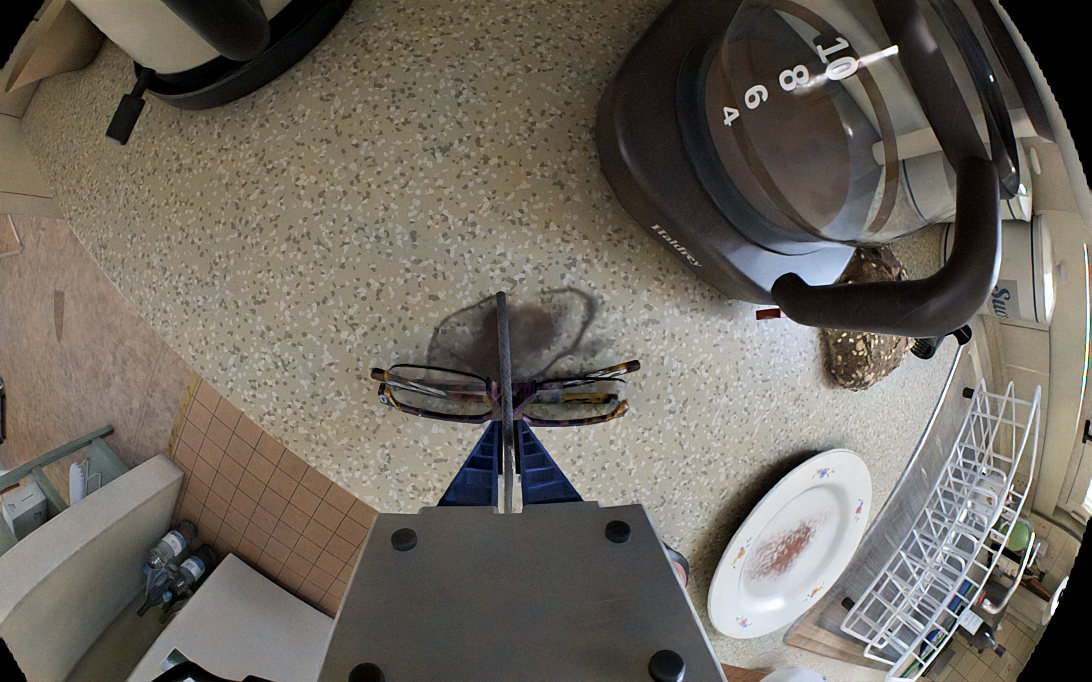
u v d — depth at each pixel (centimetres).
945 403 26.3
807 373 22.7
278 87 16.1
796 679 22.9
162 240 16.5
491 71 17.5
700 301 20.9
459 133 17.9
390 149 17.6
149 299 16.9
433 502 20.9
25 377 84.6
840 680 34.9
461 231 18.8
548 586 6.5
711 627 25.9
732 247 16.2
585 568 6.8
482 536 7.8
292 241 17.8
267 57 13.9
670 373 21.3
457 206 18.6
